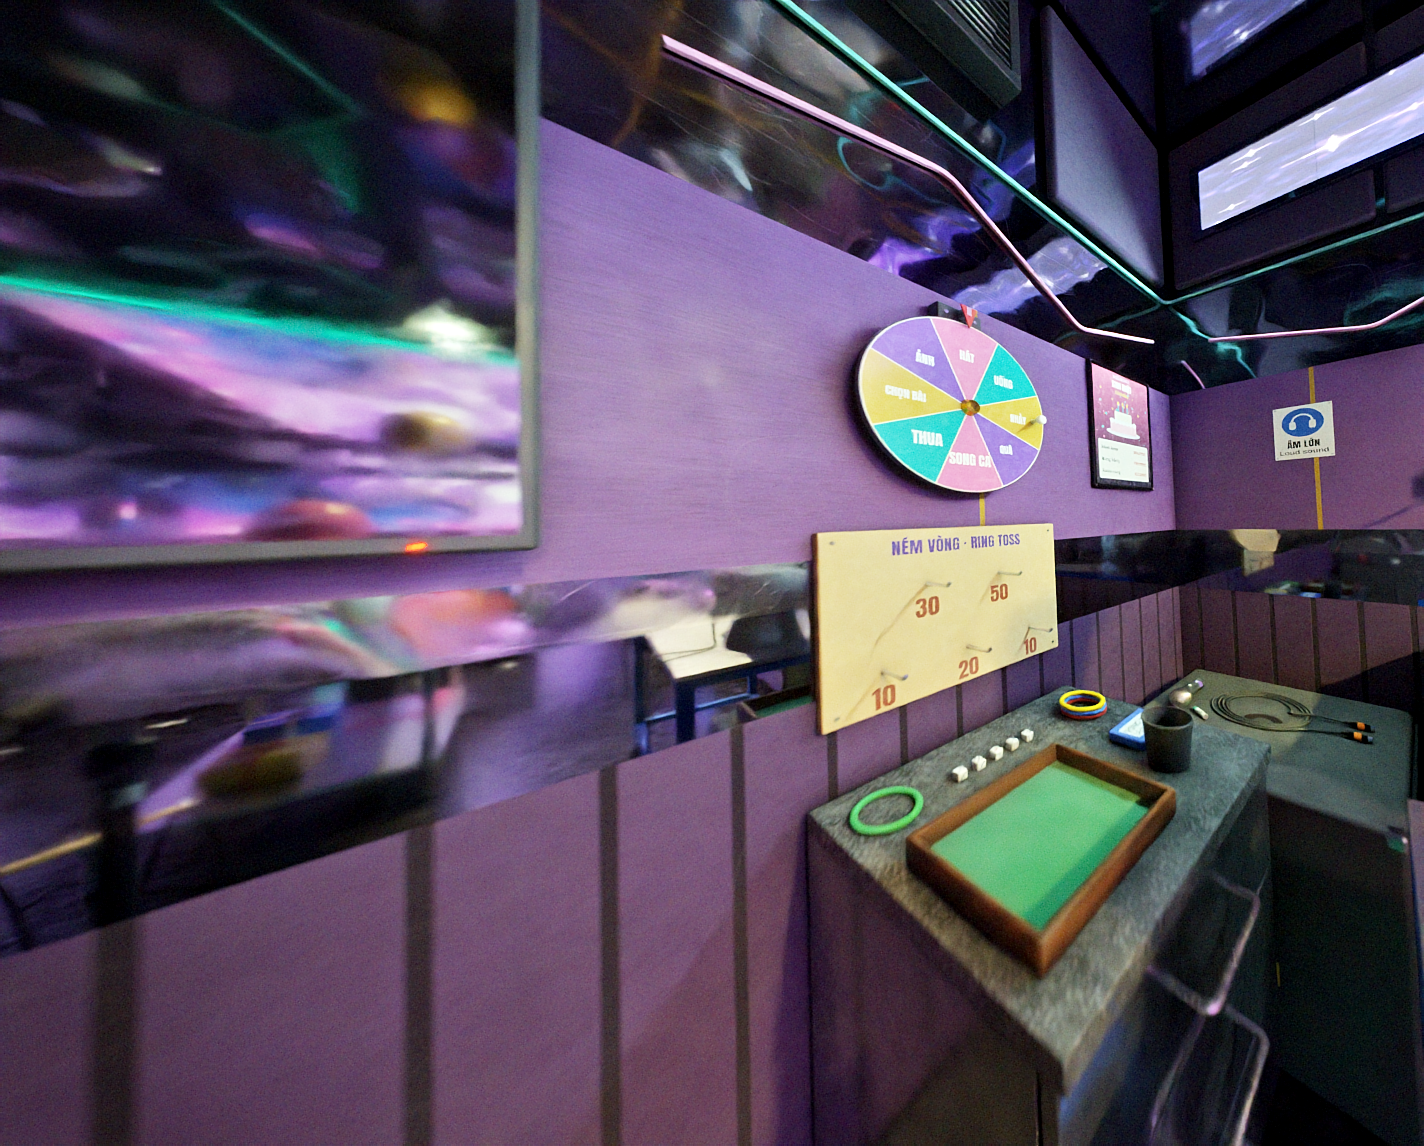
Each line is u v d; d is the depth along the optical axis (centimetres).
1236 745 71.5
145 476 26.0
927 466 71.1
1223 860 56.4
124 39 26.2
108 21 25.9
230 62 28.5
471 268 35.5
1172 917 43.2
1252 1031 55.3
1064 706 83.1
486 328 35.9
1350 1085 69.8
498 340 36.3
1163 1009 42.9
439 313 34.2
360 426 31.4
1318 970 72.6
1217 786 60.9
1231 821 56.6
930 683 72.4
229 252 28.2
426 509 33.3
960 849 49.4
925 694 71.6
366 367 31.7
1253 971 62.7
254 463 28.4
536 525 37.5
